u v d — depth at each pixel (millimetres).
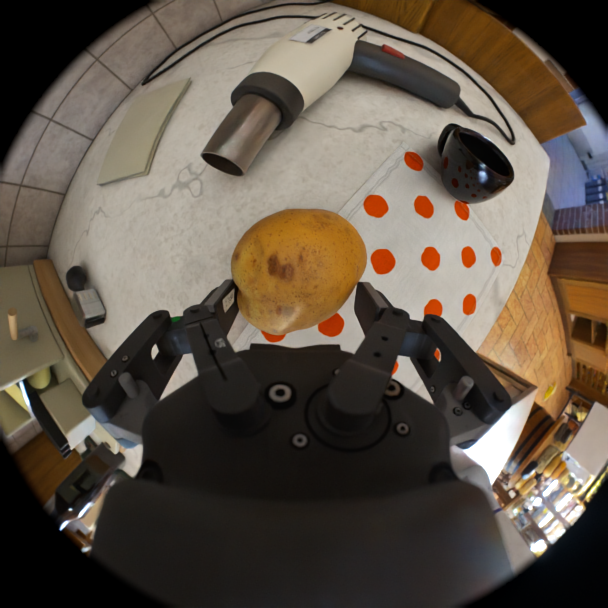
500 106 127
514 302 1110
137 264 159
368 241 161
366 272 165
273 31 109
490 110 132
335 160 151
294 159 150
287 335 171
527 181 149
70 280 126
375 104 140
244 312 115
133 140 126
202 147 144
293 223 96
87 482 93
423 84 107
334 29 65
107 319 167
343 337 173
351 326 171
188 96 129
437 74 93
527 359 1200
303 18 101
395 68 99
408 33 105
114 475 161
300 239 94
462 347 67
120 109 118
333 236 99
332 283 100
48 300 119
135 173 136
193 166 147
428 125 143
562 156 836
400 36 109
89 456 138
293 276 94
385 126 145
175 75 118
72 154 101
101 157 132
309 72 86
